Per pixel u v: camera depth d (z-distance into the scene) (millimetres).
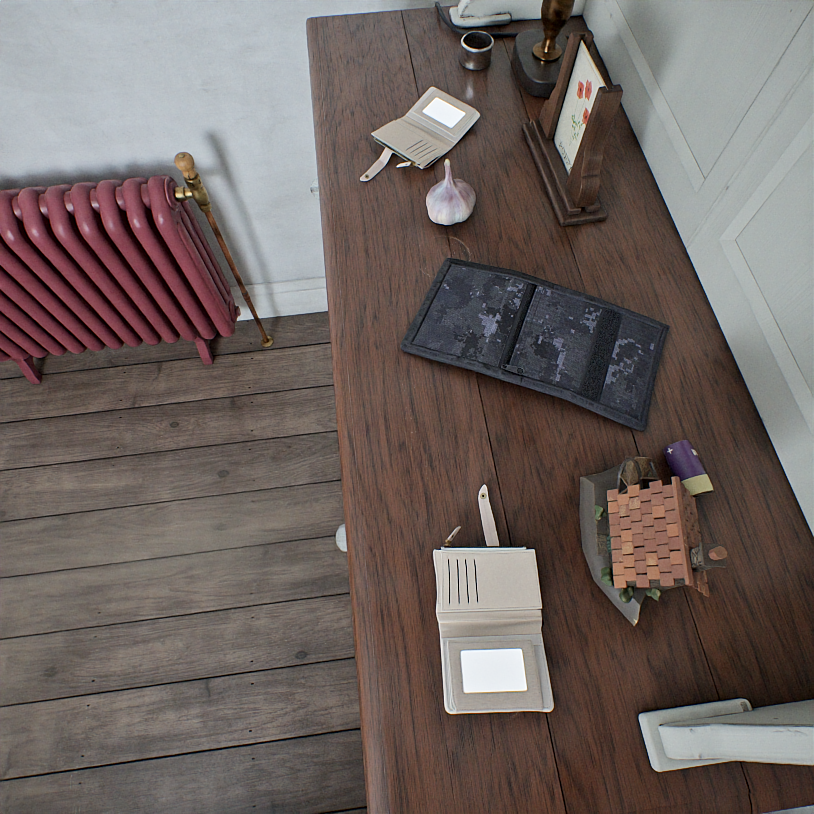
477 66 732
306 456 1567
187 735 1273
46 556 1451
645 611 443
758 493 485
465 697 405
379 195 641
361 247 608
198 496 1519
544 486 489
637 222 621
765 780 394
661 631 437
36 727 1283
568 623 440
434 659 429
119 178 1246
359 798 1219
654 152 641
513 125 691
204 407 1636
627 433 510
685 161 588
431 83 727
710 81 541
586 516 460
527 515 478
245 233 1451
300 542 1463
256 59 1044
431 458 501
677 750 382
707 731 375
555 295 557
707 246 563
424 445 506
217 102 1112
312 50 766
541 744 404
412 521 476
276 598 1402
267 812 1209
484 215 627
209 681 1321
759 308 504
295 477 1540
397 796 391
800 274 457
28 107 1072
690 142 584
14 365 1703
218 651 1350
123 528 1482
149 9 944
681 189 597
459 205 589
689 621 440
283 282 1647
